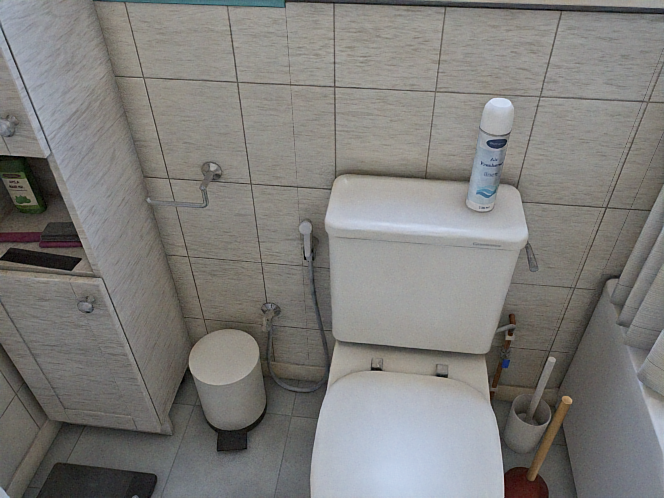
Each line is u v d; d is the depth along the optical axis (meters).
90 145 1.076
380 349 1.347
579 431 1.443
